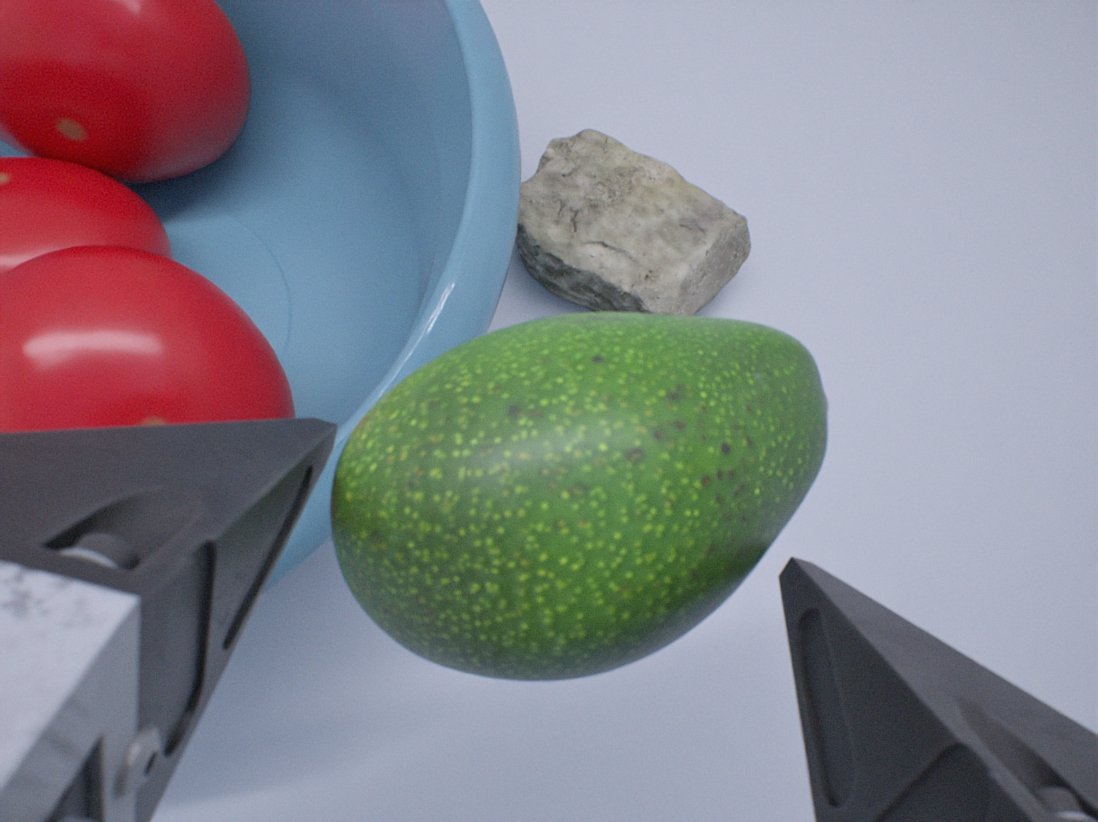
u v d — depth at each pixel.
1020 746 0.085
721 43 0.419
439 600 0.097
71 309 0.221
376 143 0.325
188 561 0.066
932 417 0.357
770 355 0.120
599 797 0.289
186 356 0.233
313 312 0.340
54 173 0.279
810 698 0.112
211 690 0.089
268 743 0.283
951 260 0.387
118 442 0.087
